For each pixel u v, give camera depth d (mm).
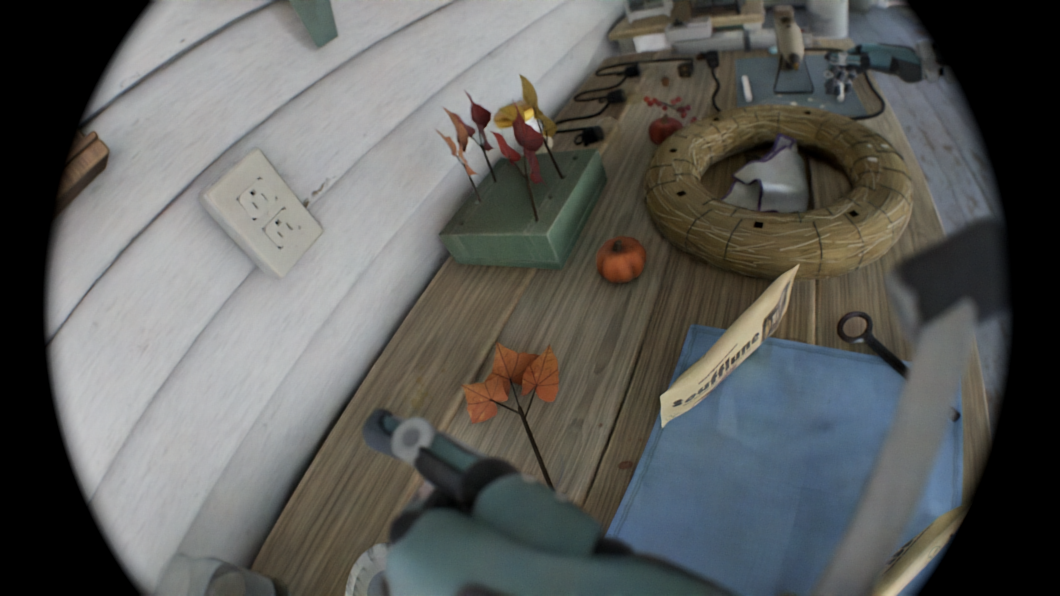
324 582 310
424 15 509
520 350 418
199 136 305
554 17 822
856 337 277
